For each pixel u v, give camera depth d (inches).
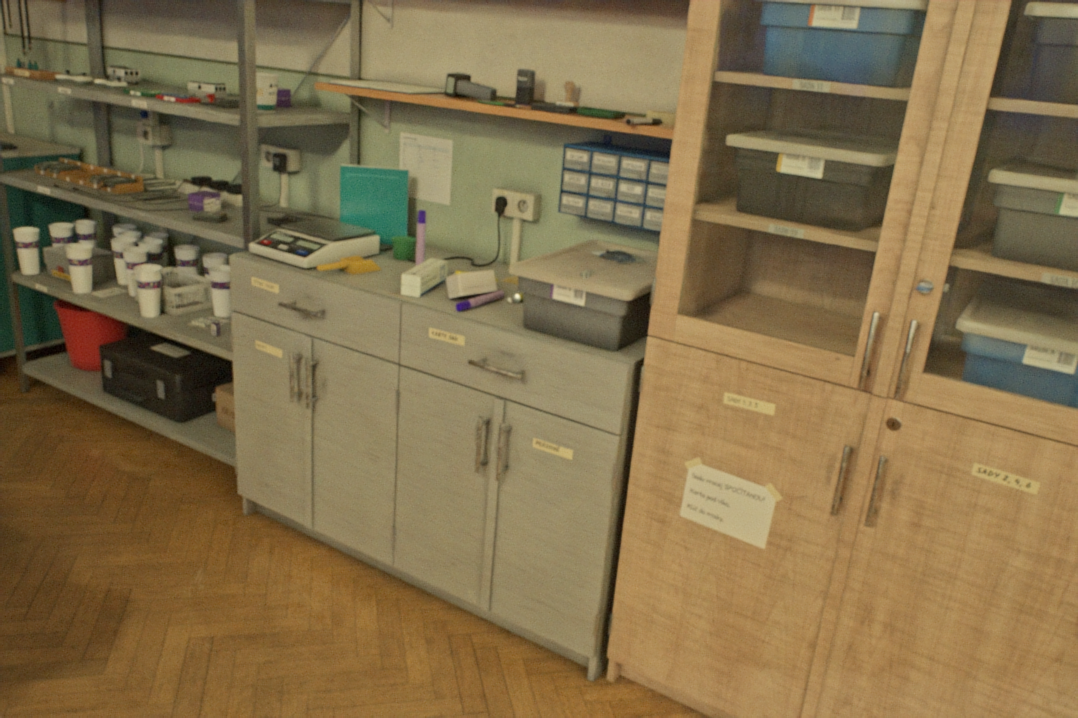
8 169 140.39
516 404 85.77
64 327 140.35
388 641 93.53
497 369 83.84
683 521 80.32
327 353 98.15
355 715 83.20
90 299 128.84
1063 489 62.95
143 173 143.79
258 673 87.45
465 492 92.13
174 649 89.74
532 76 97.16
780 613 77.32
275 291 100.21
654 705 87.66
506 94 104.15
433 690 87.16
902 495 69.16
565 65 99.20
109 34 139.93
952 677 70.53
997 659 68.30
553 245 105.70
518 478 87.87
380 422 96.32
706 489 78.25
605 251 89.98
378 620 96.68
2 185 134.36
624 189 92.42
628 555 84.48
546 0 98.53
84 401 143.11
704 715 86.90
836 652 75.38
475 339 86.54
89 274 131.15
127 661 87.56
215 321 118.69
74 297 129.84
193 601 97.22
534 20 99.90
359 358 95.67
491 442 88.61
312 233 103.21
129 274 130.76
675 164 72.54
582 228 103.05
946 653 70.32
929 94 61.45
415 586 103.08
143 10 134.34
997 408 63.98
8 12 147.79
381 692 86.33
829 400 70.43
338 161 120.69
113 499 115.75
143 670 86.56
